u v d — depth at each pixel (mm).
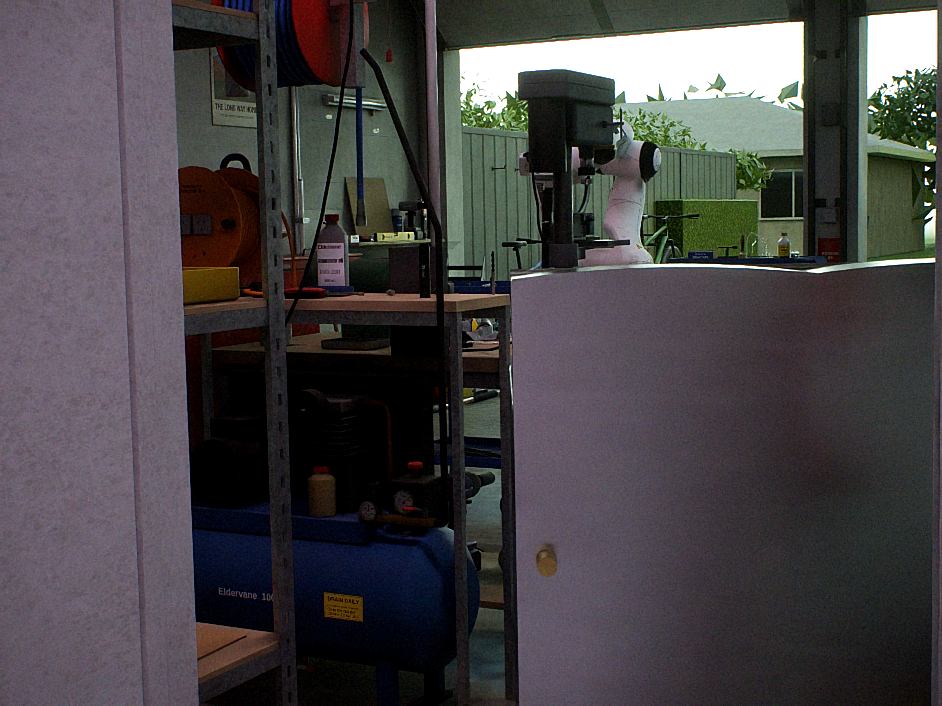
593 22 8744
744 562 1905
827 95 8251
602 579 1910
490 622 3992
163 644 1455
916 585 1904
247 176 3510
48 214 1248
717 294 1873
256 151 7926
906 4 7940
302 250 8242
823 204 8314
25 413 1228
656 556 1906
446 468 3063
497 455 5557
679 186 14567
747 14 8335
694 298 1874
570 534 1905
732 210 15171
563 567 1909
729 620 1912
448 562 3138
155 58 1441
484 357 3347
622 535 1904
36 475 1242
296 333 4197
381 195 9059
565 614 1915
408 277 3391
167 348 1468
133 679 1366
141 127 1407
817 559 1903
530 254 11448
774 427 1888
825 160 8290
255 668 1922
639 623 1914
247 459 3329
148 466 1428
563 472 1897
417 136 9501
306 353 3576
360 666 3621
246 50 3172
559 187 3453
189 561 1508
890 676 1916
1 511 1205
